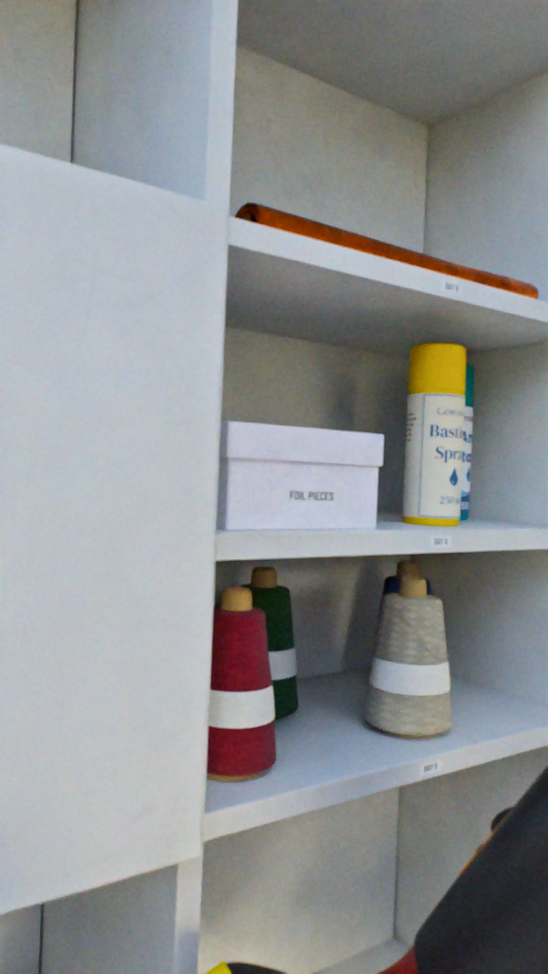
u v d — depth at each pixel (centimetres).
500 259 101.5
